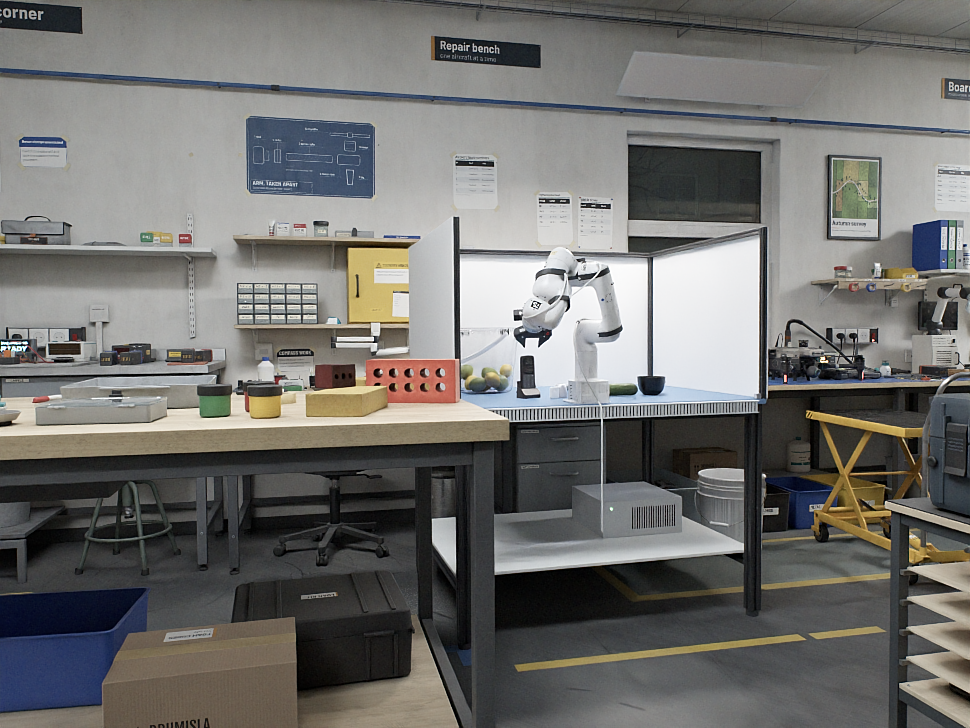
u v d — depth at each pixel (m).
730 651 2.432
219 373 3.863
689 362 3.214
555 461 3.554
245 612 1.799
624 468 4.456
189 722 1.402
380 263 3.844
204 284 3.898
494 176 4.219
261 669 1.432
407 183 4.113
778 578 3.142
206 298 3.902
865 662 2.344
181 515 3.911
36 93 3.694
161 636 1.572
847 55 4.695
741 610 2.791
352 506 4.107
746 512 2.738
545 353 3.418
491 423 1.430
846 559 3.400
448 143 4.156
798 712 2.038
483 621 1.465
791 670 2.292
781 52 4.592
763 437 4.655
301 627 1.742
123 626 1.764
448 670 1.901
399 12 4.072
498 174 4.225
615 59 4.356
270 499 3.949
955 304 4.876
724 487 3.441
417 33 4.097
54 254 3.736
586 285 2.375
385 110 4.073
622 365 3.516
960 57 4.881
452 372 1.774
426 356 2.861
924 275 4.842
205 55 3.861
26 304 3.716
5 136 3.670
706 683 2.211
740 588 3.026
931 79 4.838
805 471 4.456
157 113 3.820
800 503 3.921
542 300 2.385
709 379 3.063
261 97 3.929
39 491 1.532
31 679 1.662
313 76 3.984
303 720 1.619
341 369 1.664
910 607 2.809
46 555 3.565
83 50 3.734
